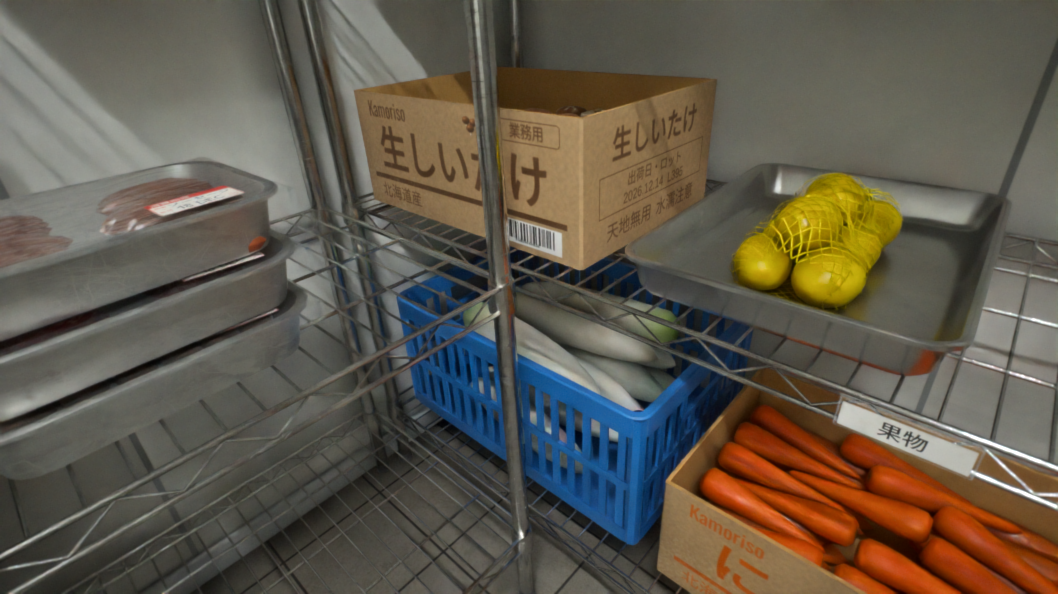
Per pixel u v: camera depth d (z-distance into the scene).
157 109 0.683
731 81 0.822
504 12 1.049
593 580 0.889
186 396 0.423
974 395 0.760
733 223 0.709
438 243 1.096
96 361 0.368
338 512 1.034
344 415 1.046
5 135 0.589
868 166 0.741
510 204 0.652
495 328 0.622
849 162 0.755
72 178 0.641
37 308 0.338
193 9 0.680
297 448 0.988
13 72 0.579
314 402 0.986
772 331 0.474
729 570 0.636
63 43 0.601
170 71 0.681
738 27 0.786
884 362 0.418
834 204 0.508
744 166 0.858
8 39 0.569
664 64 0.884
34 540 0.330
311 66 0.808
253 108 0.766
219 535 0.922
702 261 0.617
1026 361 0.703
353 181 0.860
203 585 0.914
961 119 0.655
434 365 0.959
